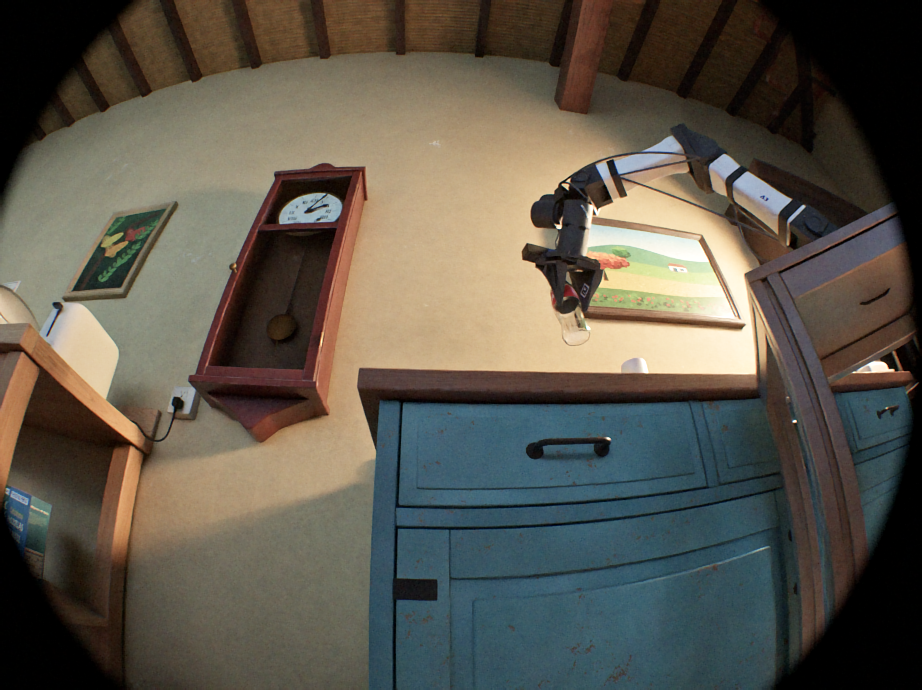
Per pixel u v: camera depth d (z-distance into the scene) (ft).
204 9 6.554
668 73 8.746
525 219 5.072
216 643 2.331
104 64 6.919
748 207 1.766
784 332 1.013
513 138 6.286
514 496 1.720
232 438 3.332
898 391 2.114
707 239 5.261
